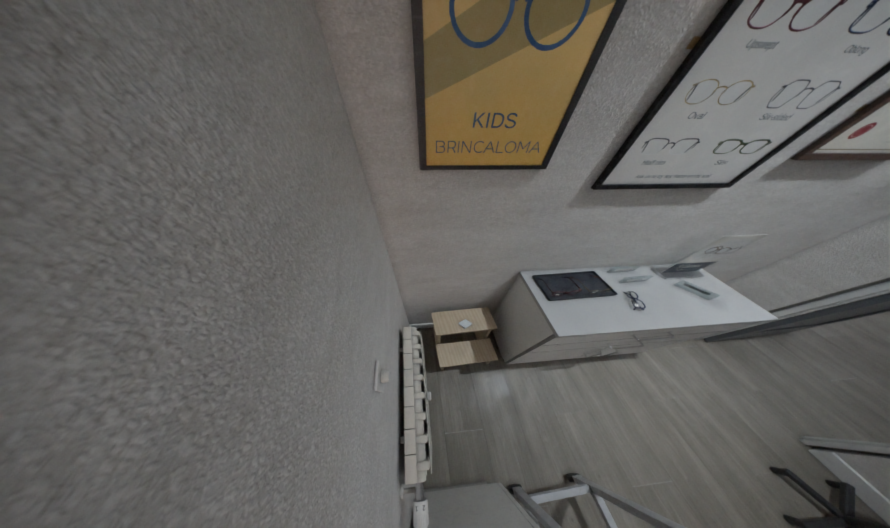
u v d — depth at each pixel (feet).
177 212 0.362
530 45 1.261
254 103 0.576
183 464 0.336
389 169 1.874
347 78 1.340
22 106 0.225
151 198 0.328
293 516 0.571
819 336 5.812
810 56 1.429
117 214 0.289
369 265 1.725
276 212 0.623
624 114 1.658
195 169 0.400
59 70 0.252
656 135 1.798
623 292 3.284
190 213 0.383
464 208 2.328
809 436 4.145
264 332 0.531
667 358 5.244
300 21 0.903
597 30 1.232
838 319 4.926
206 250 0.406
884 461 3.334
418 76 1.332
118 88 0.302
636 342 3.739
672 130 1.773
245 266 0.493
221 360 0.414
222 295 0.429
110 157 0.287
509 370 4.936
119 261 0.286
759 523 3.307
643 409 4.417
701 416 4.350
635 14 1.214
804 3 1.218
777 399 4.620
